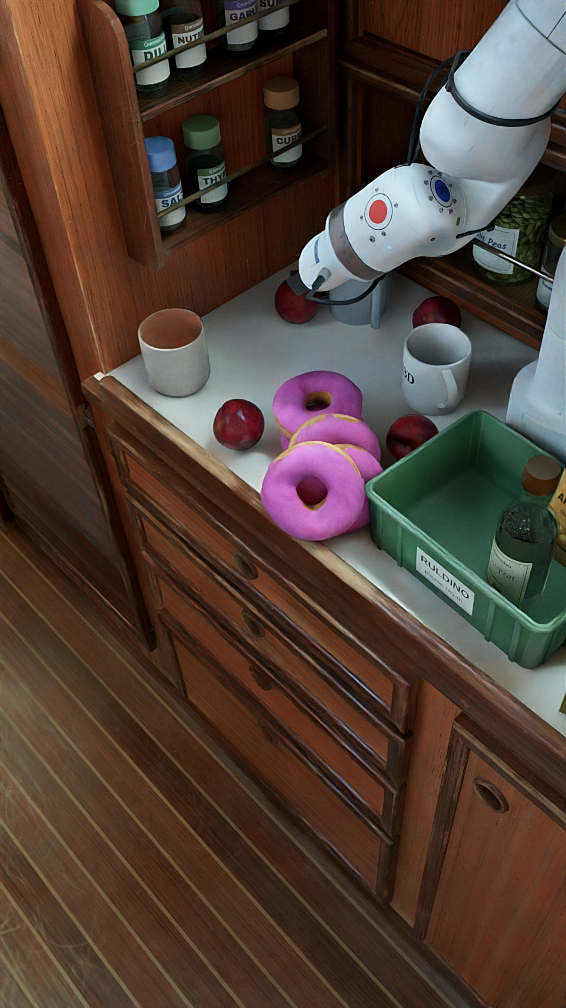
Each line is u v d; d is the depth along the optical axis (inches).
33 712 73.89
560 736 31.10
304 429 37.97
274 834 66.62
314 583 38.03
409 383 42.52
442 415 43.42
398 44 42.56
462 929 49.60
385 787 45.39
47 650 77.60
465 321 47.79
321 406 42.10
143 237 41.03
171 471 44.86
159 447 42.74
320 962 60.97
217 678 57.55
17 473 72.56
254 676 52.07
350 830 55.15
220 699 60.96
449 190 32.46
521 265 44.39
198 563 47.85
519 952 44.94
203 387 45.46
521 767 34.32
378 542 37.92
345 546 38.67
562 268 34.52
